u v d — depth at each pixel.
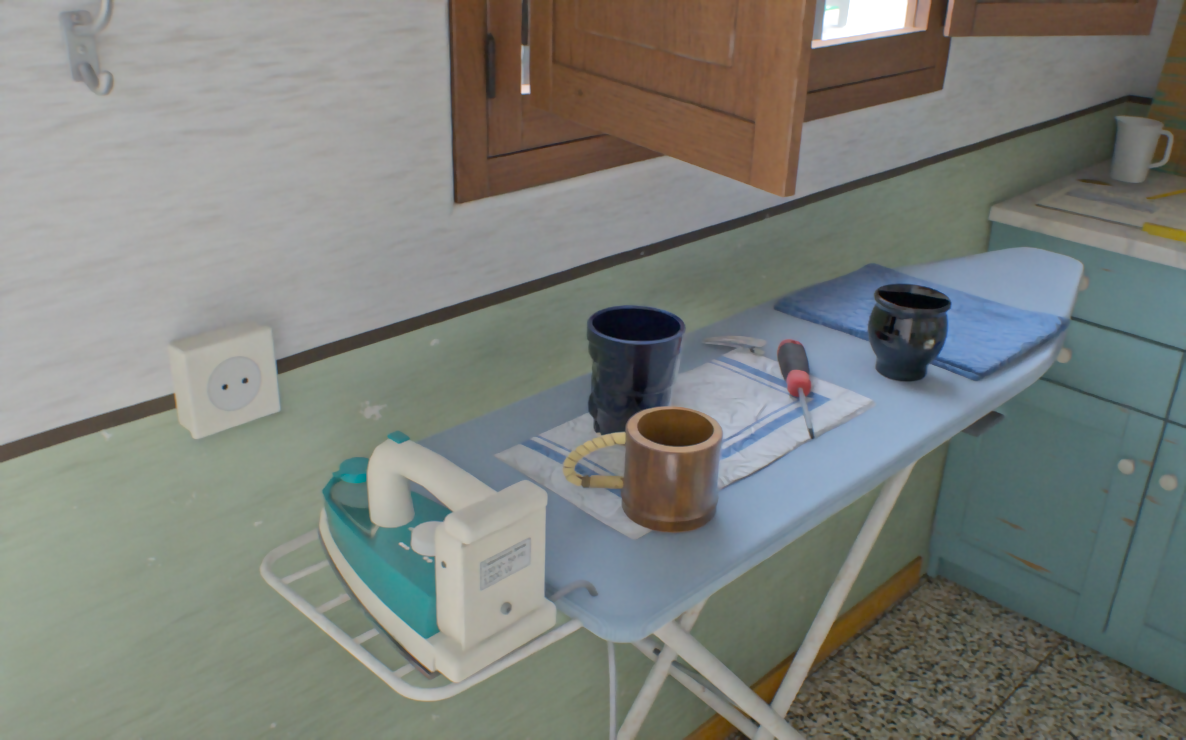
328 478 1.144
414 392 1.192
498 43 1.117
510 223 1.212
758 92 0.867
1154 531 2.076
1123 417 2.053
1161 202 2.135
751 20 0.862
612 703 0.981
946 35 1.708
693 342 1.406
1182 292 1.915
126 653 1.035
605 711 1.694
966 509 2.363
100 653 1.015
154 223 0.918
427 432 1.226
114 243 0.899
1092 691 2.168
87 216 0.877
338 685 1.255
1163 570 2.094
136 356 0.946
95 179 0.872
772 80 0.851
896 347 1.289
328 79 0.991
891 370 1.320
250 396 0.999
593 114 1.055
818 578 2.099
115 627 1.018
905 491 2.266
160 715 1.087
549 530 1.004
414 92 1.063
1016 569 2.310
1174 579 2.084
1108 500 2.122
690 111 0.939
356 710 1.290
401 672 0.852
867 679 2.180
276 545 1.123
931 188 1.903
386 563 0.864
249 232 0.985
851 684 2.162
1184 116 2.313
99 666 1.019
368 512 0.927
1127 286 1.978
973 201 2.043
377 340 1.131
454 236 1.160
